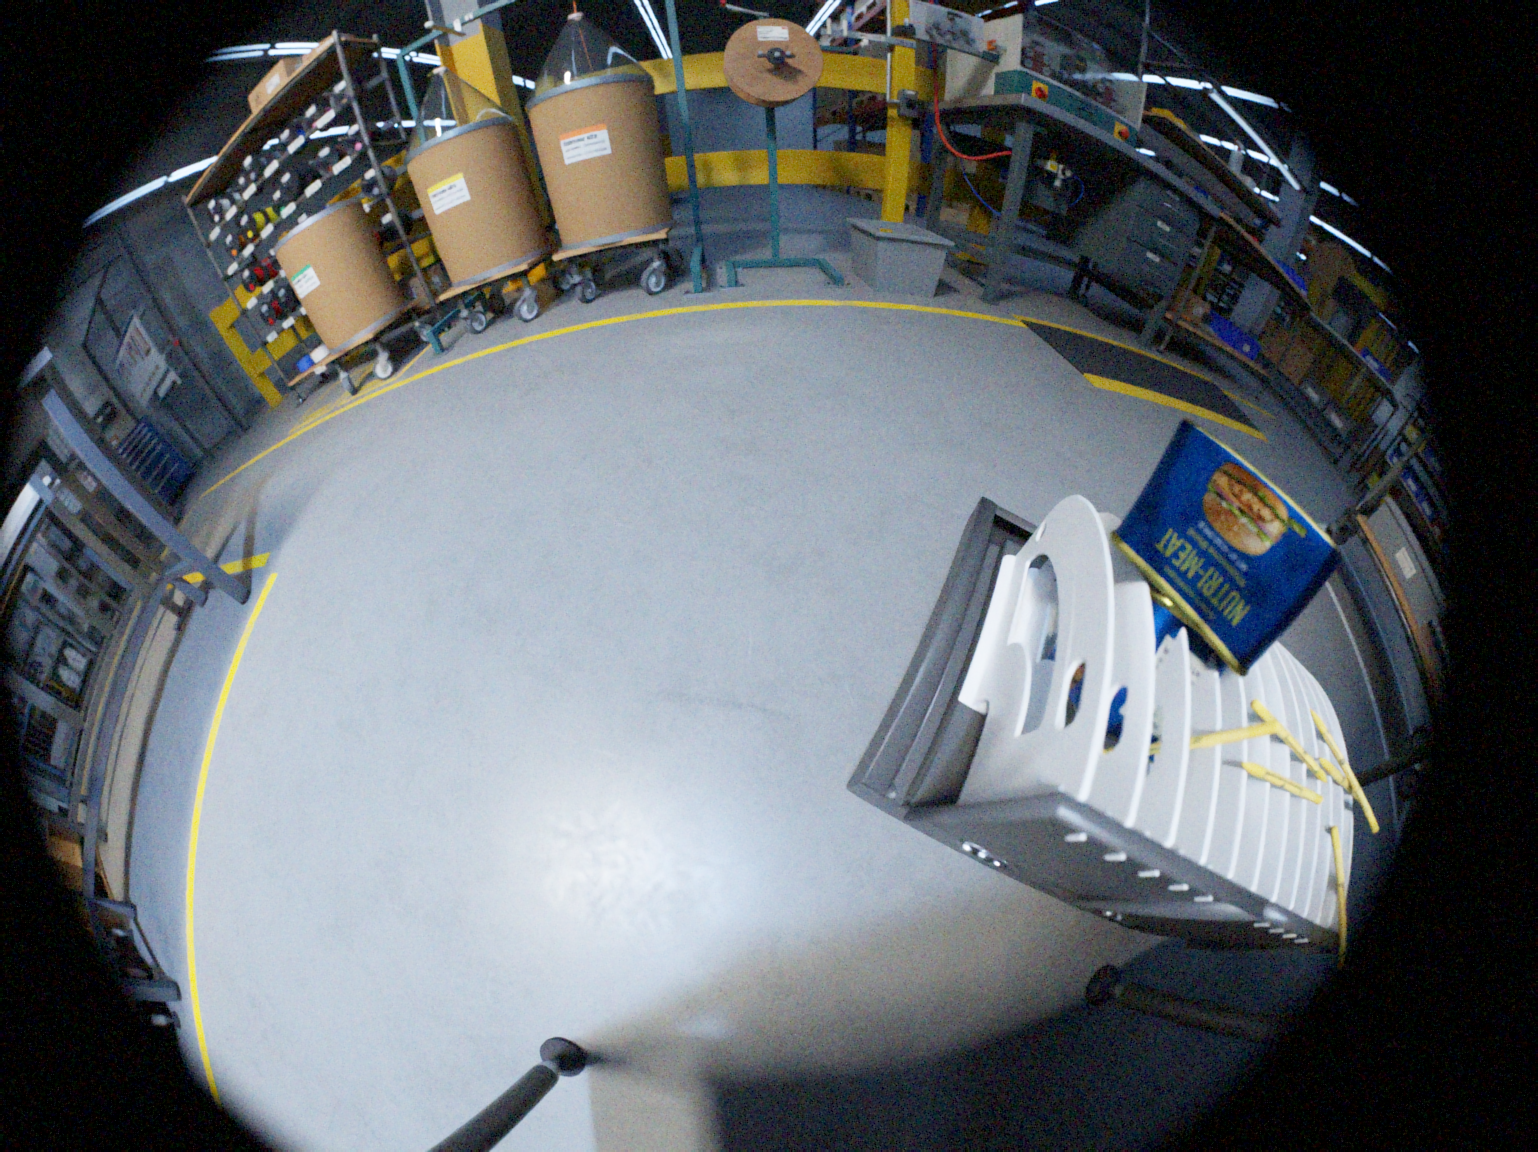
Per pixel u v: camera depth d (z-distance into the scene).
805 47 0.484
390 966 0.223
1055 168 0.609
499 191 0.796
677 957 0.263
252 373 1.511
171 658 0.492
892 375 0.744
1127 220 0.617
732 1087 0.176
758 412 0.684
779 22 0.414
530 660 0.448
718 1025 0.220
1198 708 0.112
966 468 0.573
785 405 0.692
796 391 0.718
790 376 0.753
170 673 0.459
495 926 0.274
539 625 0.474
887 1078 0.164
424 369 1.130
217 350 1.940
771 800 0.346
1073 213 0.849
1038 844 0.148
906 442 0.614
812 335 0.871
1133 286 1.115
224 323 1.087
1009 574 0.341
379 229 0.941
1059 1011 0.159
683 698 0.411
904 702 0.311
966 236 1.111
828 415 0.666
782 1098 0.165
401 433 0.847
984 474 0.563
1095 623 0.148
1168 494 0.125
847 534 0.514
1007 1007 0.183
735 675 0.421
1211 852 0.070
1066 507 0.249
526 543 0.555
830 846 0.315
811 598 0.465
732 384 0.748
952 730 0.272
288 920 0.217
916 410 0.667
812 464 0.595
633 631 0.460
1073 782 0.107
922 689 0.315
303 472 0.880
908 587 0.462
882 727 0.333
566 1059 0.184
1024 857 0.179
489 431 0.758
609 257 1.706
